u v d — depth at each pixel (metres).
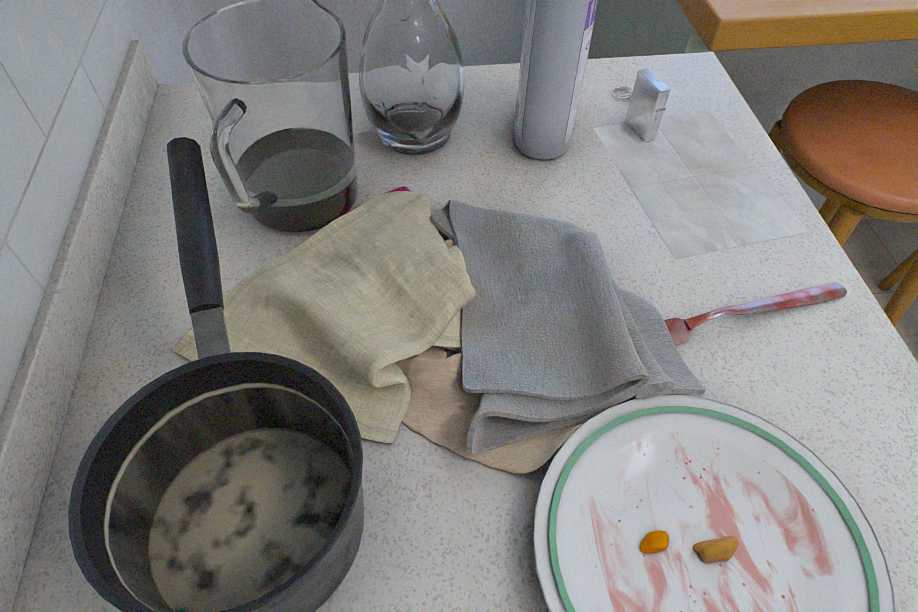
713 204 0.565
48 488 0.402
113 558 0.324
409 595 0.366
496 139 0.617
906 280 1.163
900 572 0.377
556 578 0.352
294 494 0.396
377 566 0.376
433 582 0.371
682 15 0.811
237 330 0.475
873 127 1.026
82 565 0.293
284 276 0.491
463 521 0.392
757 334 0.480
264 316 0.476
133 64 0.603
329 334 0.437
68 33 0.498
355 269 0.487
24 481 0.379
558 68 0.521
